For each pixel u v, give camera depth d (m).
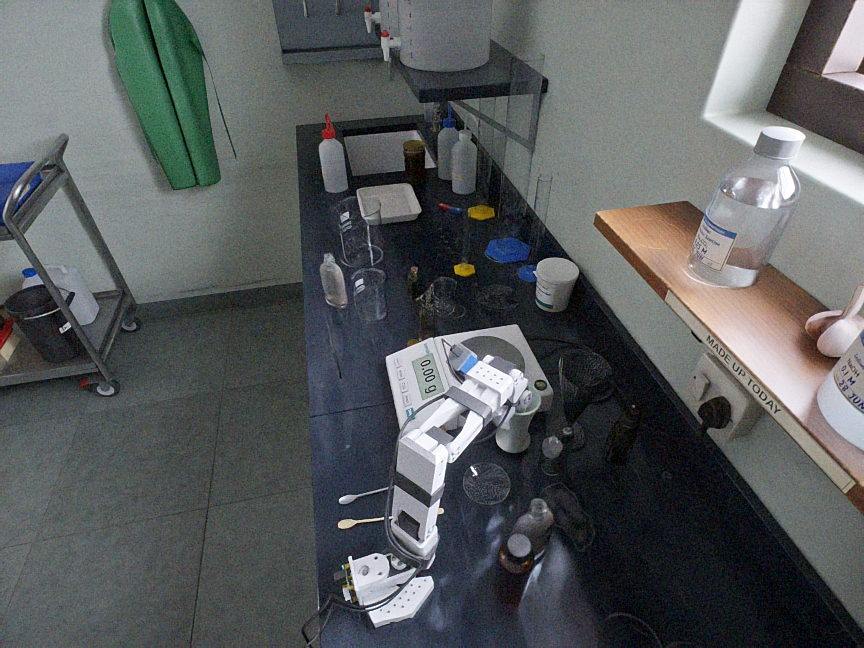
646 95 0.802
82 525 1.681
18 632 1.439
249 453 1.888
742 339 0.514
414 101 2.096
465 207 1.488
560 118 1.101
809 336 0.516
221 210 2.218
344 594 0.613
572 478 0.800
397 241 1.349
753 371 0.480
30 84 1.774
